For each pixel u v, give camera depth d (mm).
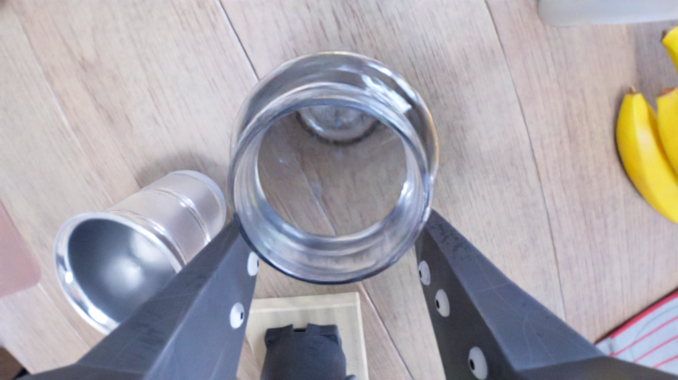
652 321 260
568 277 253
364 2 192
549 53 196
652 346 271
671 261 245
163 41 203
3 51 205
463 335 67
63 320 295
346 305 249
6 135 229
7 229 257
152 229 149
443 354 81
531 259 248
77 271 159
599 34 189
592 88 201
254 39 202
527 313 57
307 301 257
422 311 267
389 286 260
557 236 240
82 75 212
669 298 251
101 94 216
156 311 64
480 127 215
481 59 200
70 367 50
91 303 161
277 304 257
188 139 226
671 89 159
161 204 169
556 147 217
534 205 232
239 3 195
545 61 198
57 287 280
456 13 192
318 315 252
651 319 259
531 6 187
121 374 50
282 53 205
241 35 201
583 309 264
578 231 238
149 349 56
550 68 199
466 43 198
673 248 241
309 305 252
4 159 236
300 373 211
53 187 243
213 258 79
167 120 222
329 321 254
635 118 184
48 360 322
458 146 220
